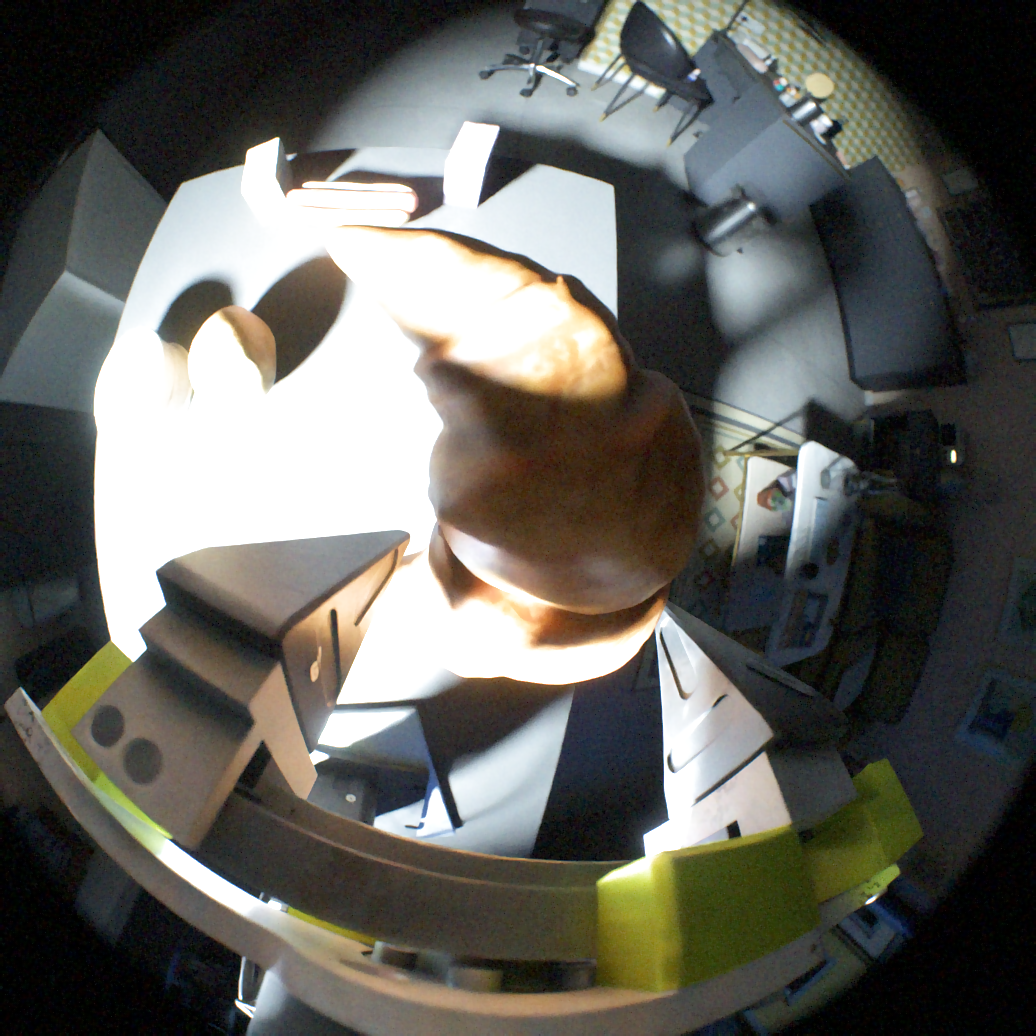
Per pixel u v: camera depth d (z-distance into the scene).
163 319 0.201
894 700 0.930
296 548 0.060
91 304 0.247
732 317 1.203
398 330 0.256
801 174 0.613
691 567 1.264
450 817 0.311
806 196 0.717
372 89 0.745
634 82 0.905
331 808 0.217
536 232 0.265
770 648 0.886
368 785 0.264
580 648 0.069
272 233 0.216
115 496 0.210
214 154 0.639
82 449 0.658
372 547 0.075
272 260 0.221
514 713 0.312
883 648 1.099
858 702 1.180
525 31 0.605
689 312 1.158
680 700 0.066
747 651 0.067
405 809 0.282
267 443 0.245
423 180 0.237
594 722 1.271
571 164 0.994
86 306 0.239
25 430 0.340
